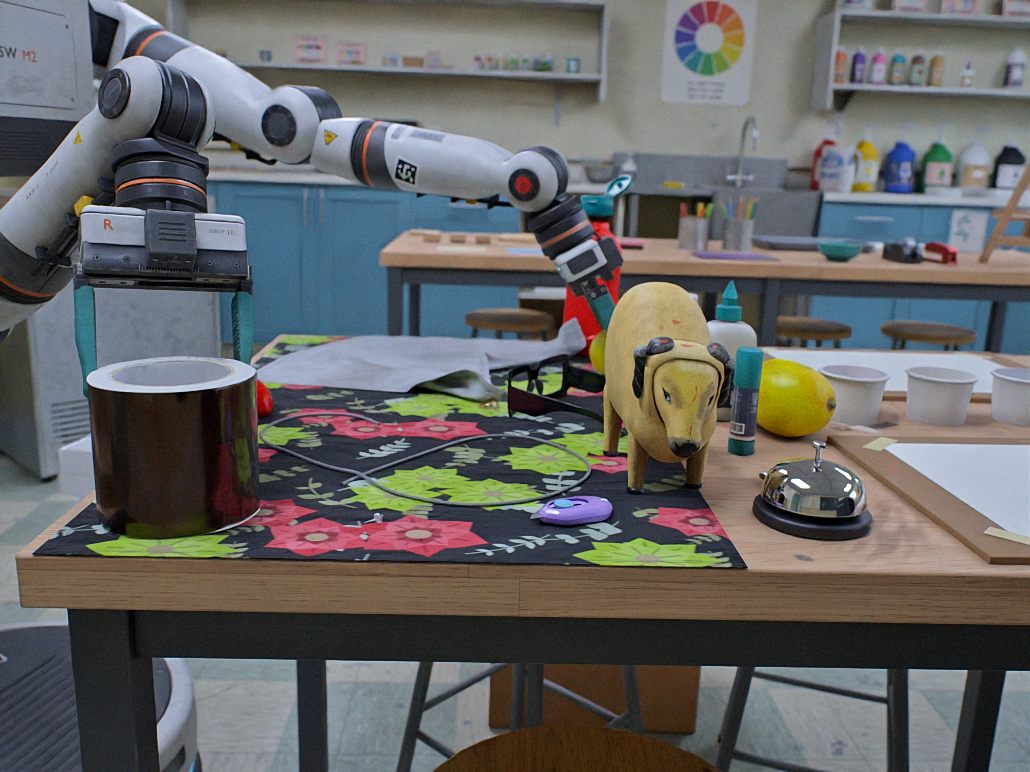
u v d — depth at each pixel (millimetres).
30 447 2786
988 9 4696
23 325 2667
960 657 647
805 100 4779
